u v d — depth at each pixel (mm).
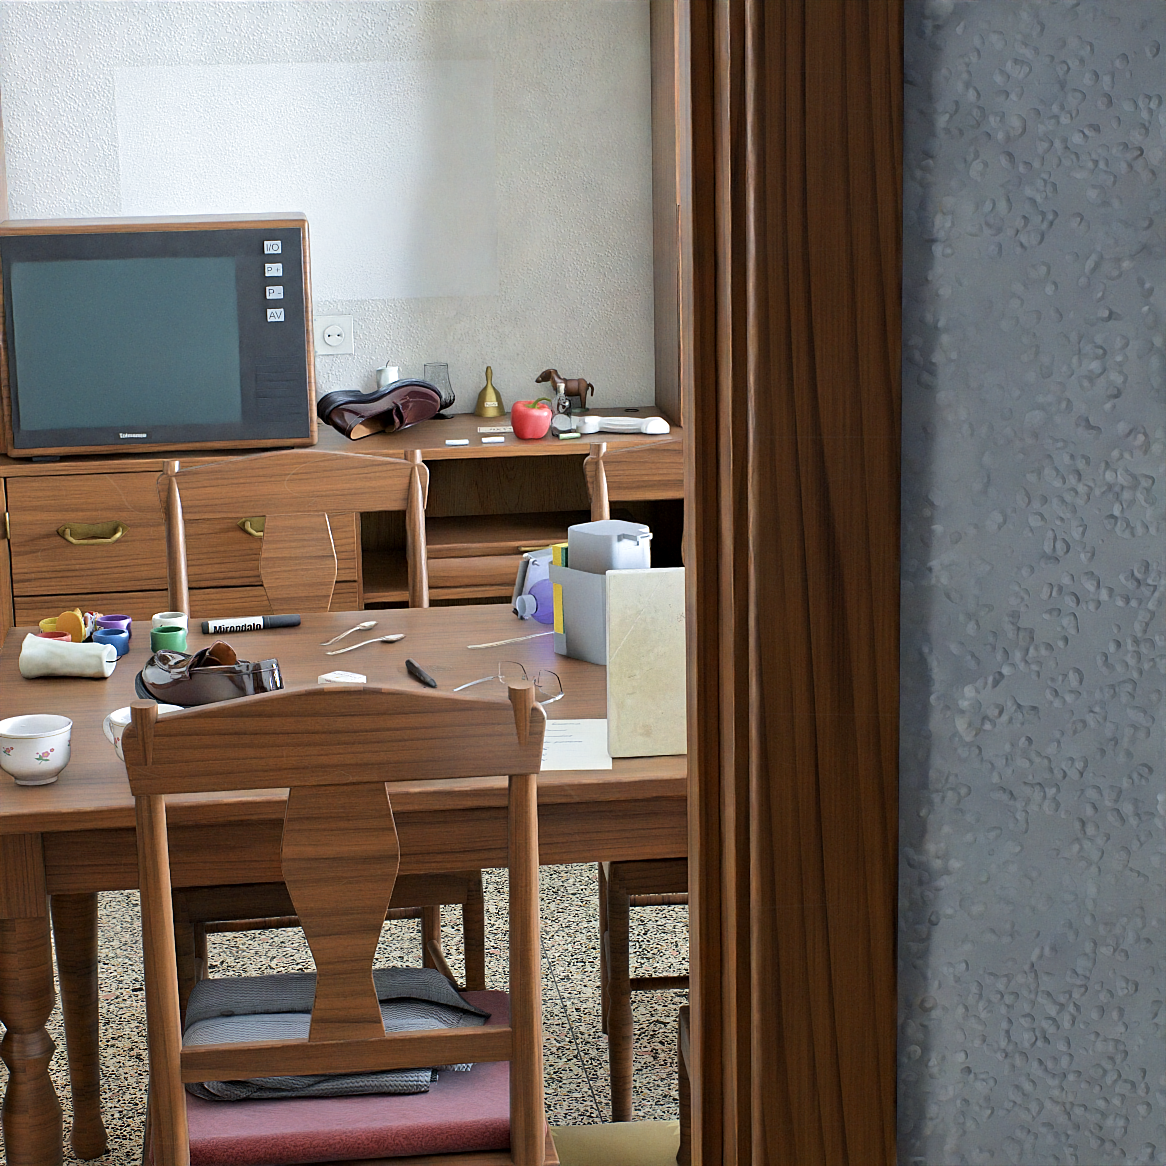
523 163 5304
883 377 1058
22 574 4886
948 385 1073
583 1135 3438
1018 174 1059
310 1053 2590
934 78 1046
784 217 1039
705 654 1118
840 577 1073
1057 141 1058
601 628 3311
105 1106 3868
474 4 5226
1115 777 1119
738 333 1058
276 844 2840
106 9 5135
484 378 5386
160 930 2520
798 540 1068
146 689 3148
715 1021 1153
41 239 4761
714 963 1148
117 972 4420
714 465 1101
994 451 1082
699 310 1086
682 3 1075
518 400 5404
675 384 5160
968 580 1092
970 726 1106
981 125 1053
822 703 1084
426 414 5191
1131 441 1089
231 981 2931
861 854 1100
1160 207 1069
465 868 2873
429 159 5278
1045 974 1134
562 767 2865
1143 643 1108
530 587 3569
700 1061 1157
